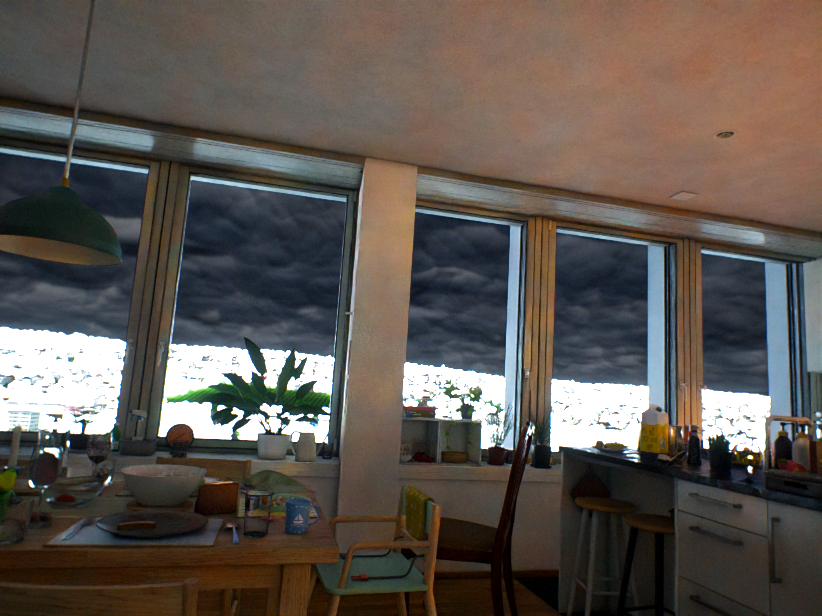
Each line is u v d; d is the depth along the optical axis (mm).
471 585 3455
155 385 3553
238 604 2460
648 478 2943
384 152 3492
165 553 1333
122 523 1437
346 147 3453
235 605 2400
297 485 2260
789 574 1815
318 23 2288
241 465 2550
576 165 3508
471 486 3669
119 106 3105
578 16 2151
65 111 3159
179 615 976
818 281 4475
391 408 3425
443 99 2819
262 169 3788
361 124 3140
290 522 1540
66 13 2324
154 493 1667
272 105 2988
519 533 3713
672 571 2716
